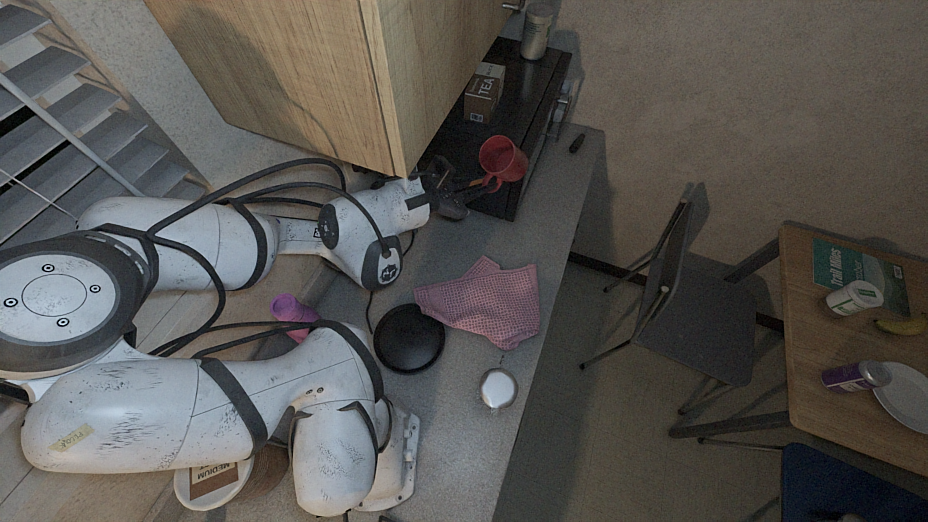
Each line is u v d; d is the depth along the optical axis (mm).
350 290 983
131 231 342
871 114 973
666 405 1672
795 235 1270
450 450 788
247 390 397
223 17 385
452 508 735
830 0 830
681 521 1450
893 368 1023
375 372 539
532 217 1111
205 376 378
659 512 1465
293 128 501
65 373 333
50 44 412
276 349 850
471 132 898
